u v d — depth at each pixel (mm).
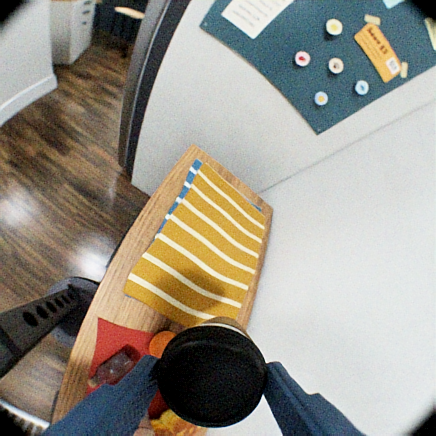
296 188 537
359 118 307
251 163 620
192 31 260
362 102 265
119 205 995
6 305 345
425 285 106
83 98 953
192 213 361
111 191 983
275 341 286
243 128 501
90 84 1011
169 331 236
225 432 173
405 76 139
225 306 335
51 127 751
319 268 311
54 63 739
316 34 185
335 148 423
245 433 151
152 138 660
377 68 172
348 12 104
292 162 543
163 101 485
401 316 120
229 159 640
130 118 619
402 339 98
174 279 294
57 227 703
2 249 420
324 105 329
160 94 461
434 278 97
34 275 534
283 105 385
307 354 212
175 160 745
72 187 815
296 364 214
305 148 475
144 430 88
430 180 143
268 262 464
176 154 708
